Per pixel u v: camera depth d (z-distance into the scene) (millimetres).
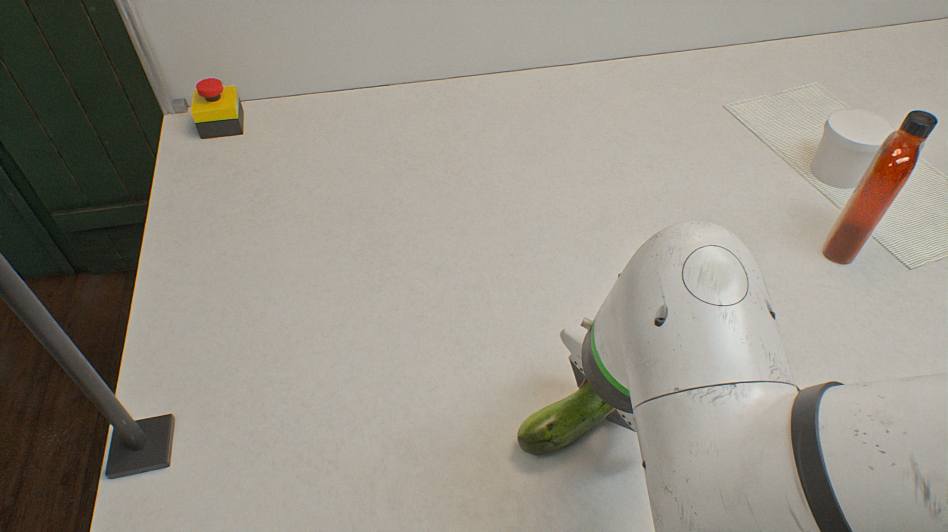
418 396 738
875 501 302
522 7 1129
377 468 679
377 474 675
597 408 690
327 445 696
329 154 1040
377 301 833
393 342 789
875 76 1214
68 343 550
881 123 956
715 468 363
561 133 1086
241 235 912
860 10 1302
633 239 916
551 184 996
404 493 661
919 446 296
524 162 1032
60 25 1475
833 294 850
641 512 651
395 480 671
